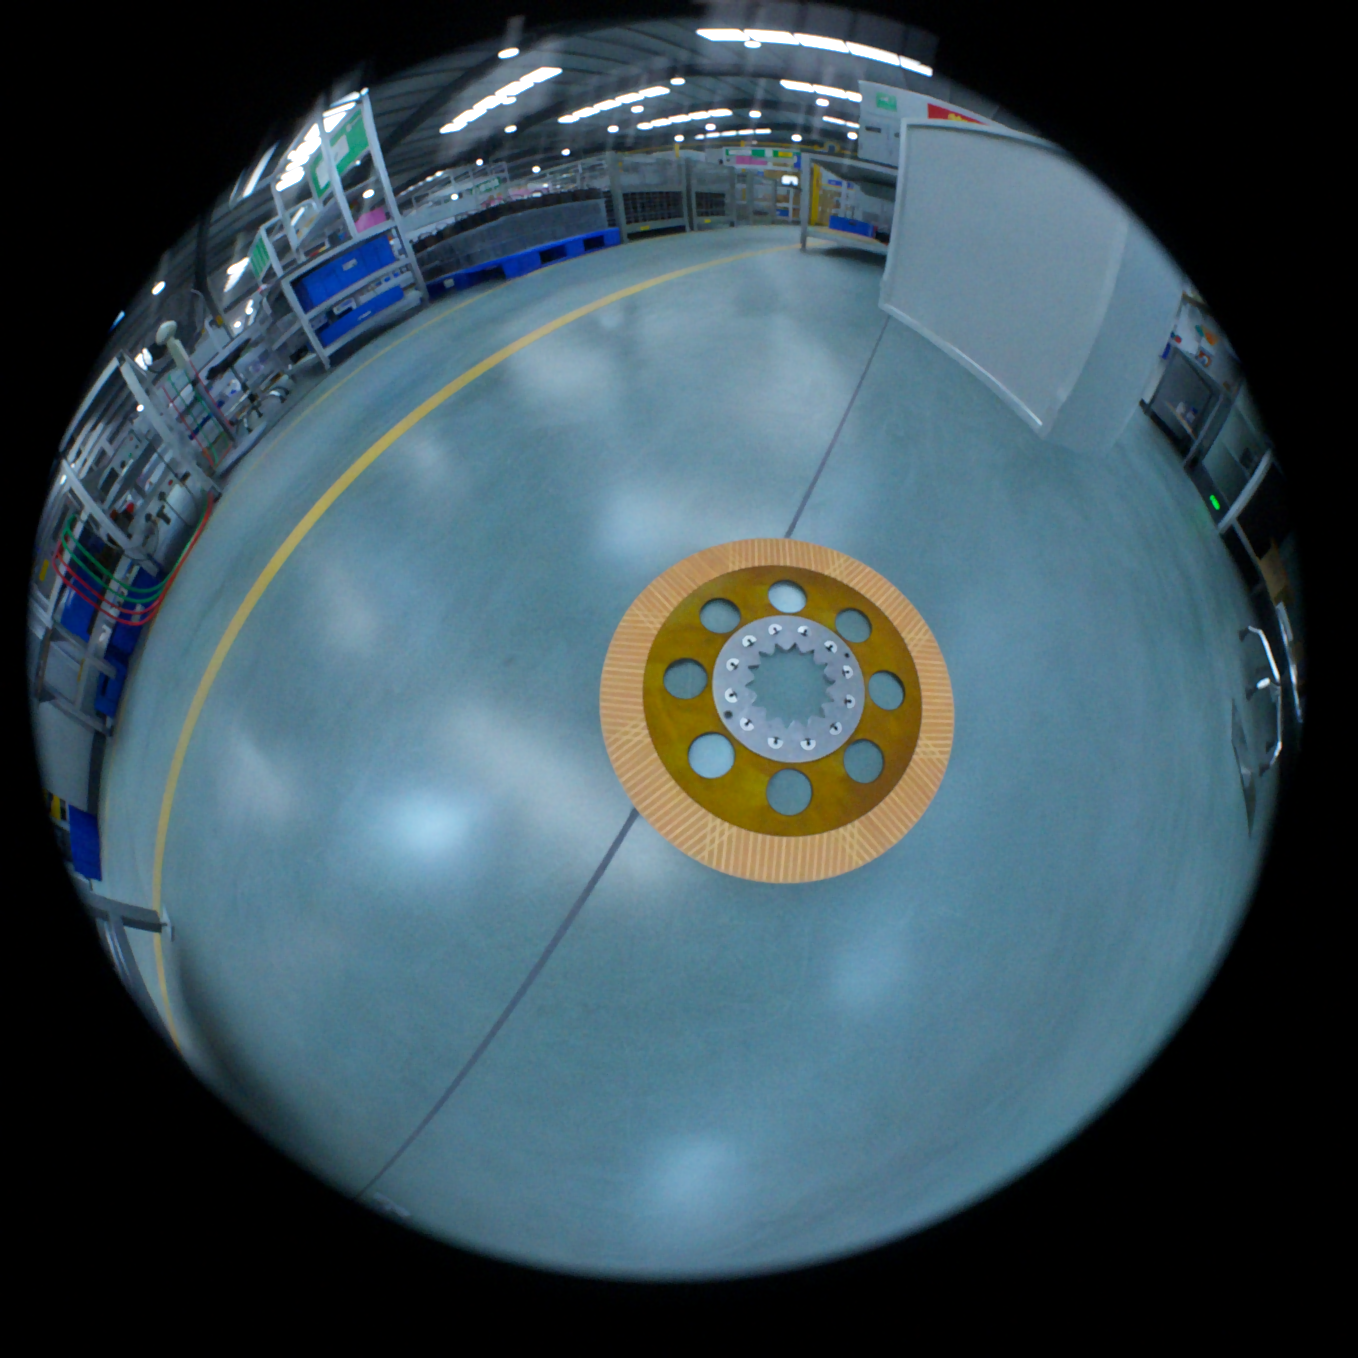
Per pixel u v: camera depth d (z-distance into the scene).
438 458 0.503
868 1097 0.135
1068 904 0.178
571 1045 0.187
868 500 0.393
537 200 1.101
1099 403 0.338
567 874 0.254
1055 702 0.270
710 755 0.288
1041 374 0.406
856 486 0.404
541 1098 0.157
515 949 0.227
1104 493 0.413
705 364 0.563
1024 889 0.201
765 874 0.240
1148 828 0.174
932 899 0.217
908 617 0.318
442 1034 0.183
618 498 0.414
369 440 0.594
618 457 0.449
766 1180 0.090
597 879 0.251
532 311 0.875
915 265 0.564
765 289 0.843
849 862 0.236
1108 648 0.283
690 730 0.291
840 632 0.324
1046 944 0.166
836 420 0.468
